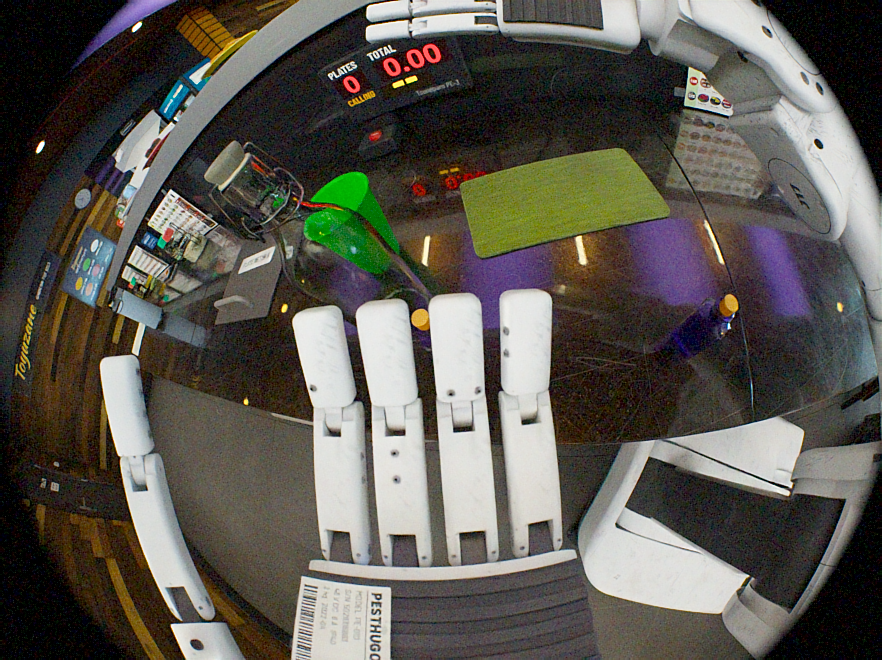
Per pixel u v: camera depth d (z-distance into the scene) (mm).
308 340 74
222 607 758
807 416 394
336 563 56
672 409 180
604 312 229
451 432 79
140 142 630
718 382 168
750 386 150
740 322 170
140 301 582
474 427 81
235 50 224
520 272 269
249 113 359
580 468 773
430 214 336
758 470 288
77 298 1206
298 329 73
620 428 194
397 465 75
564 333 236
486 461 75
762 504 132
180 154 379
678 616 377
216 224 679
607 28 69
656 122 269
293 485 1104
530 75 316
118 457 1580
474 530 67
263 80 296
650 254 227
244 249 501
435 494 901
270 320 384
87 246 1266
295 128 423
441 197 340
